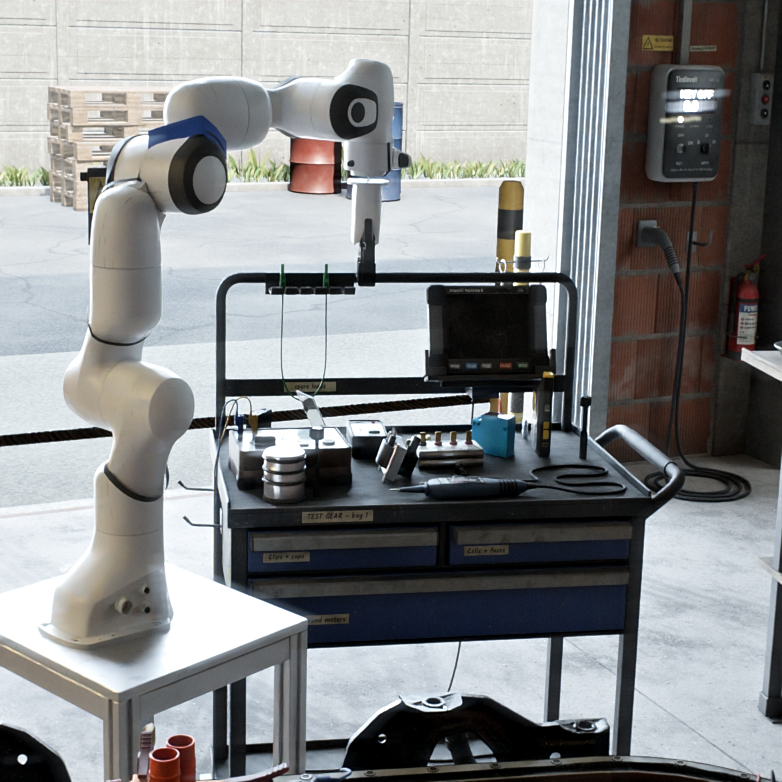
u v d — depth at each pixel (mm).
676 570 5039
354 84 2559
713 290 6241
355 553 2701
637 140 5930
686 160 5897
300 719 2438
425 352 3040
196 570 4903
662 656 4340
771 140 6167
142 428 2247
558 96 5759
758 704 3996
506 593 2771
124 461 2288
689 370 6273
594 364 5679
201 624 2378
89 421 2347
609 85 5458
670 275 6131
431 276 3099
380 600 2729
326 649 4317
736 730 3893
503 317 3086
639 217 6008
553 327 5914
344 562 2701
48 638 2304
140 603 2339
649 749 3775
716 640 4467
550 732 1739
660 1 5846
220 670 2281
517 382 3106
